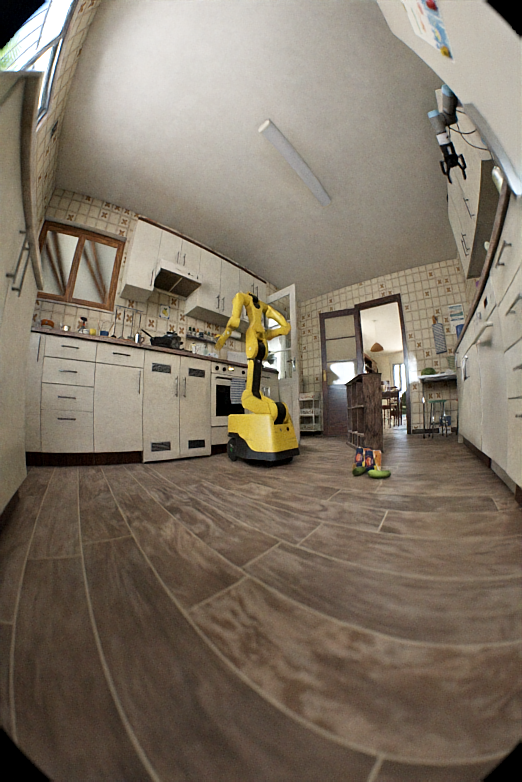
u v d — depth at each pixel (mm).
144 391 1855
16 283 378
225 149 1676
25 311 528
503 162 165
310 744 117
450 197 1357
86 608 280
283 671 253
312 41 680
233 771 79
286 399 3441
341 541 685
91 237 1854
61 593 274
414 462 1565
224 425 2706
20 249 344
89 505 792
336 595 436
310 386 4880
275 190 2230
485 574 284
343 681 213
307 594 455
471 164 649
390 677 189
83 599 299
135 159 1517
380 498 1004
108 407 1580
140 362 1834
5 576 176
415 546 544
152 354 1931
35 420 1054
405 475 1288
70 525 574
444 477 1067
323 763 85
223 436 2539
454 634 200
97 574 404
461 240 1362
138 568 493
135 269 1978
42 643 126
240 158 1797
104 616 286
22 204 257
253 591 476
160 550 611
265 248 3300
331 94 1098
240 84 1055
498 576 247
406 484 1122
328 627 343
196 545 678
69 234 1619
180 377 2159
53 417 1186
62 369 1265
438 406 3041
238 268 3176
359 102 1105
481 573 296
